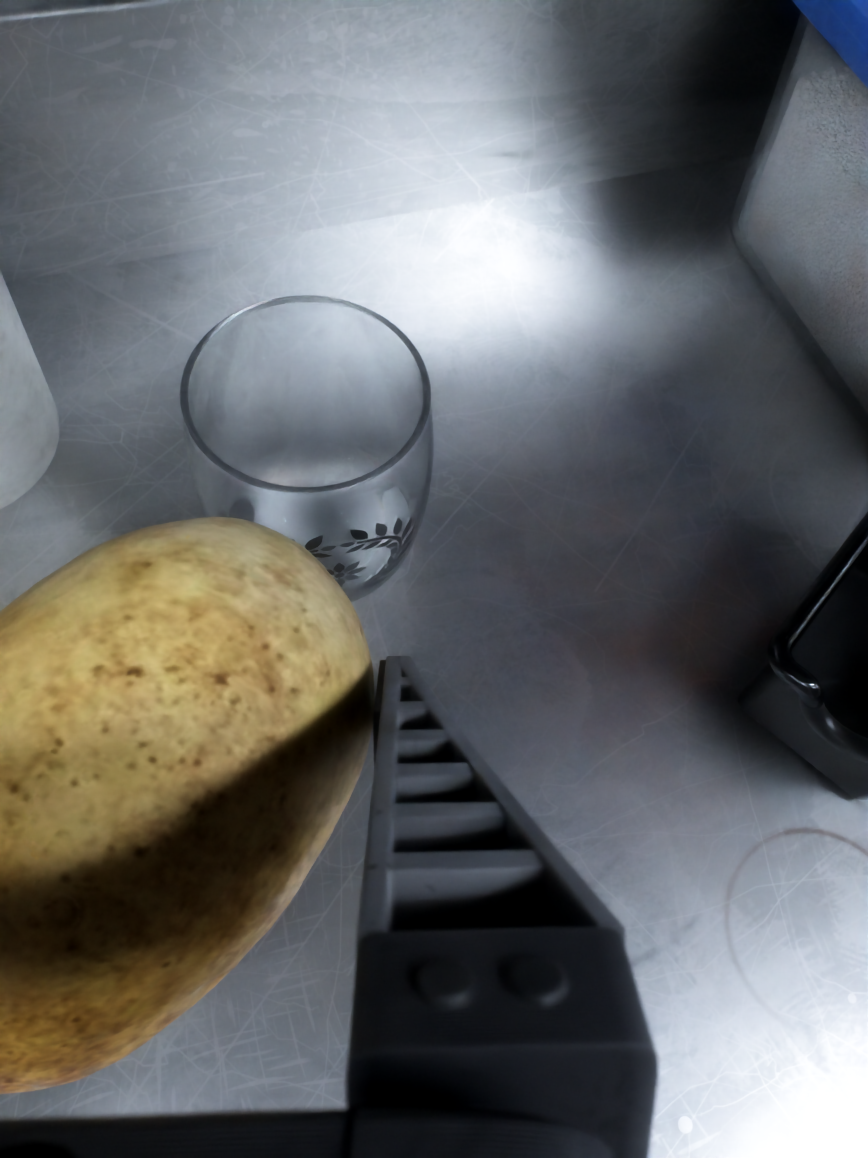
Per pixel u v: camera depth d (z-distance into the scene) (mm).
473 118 357
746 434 351
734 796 285
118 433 323
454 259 378
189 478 318
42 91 291
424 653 296
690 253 394
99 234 345
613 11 337
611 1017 67
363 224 382
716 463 344
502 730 287
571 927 76
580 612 309
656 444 345
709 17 353
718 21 357
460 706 289
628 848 274
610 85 366
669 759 288
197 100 312
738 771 289
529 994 68
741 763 290
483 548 317
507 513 324
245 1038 241
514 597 309
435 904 86
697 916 267
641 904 267
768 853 278
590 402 351
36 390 293
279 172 348
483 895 86
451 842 95
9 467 293
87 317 345
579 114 373
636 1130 67
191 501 313
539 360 358
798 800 286
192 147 326
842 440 355
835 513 338
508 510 325
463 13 317
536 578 313
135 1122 55
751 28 365
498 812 95
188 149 326
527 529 322
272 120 328
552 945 74
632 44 352
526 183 396
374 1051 64
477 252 382
